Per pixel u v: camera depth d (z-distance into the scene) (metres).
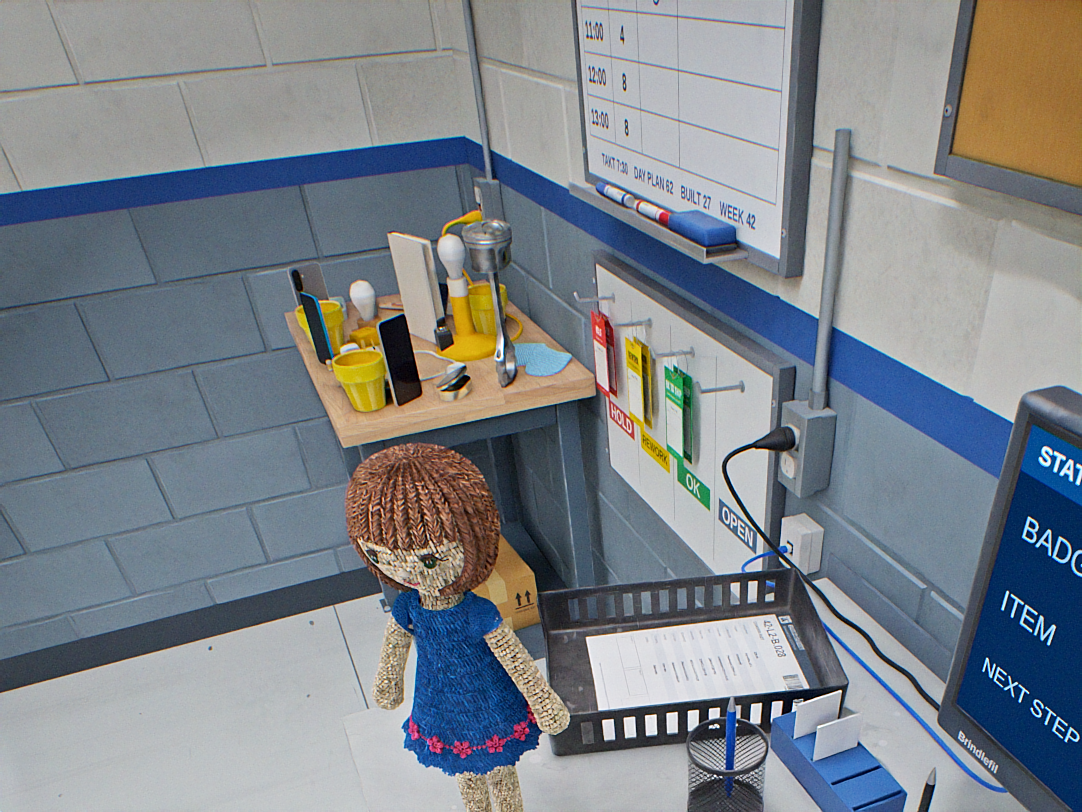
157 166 1.979
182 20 1.836
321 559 2.774
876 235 0.942
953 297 0.871
